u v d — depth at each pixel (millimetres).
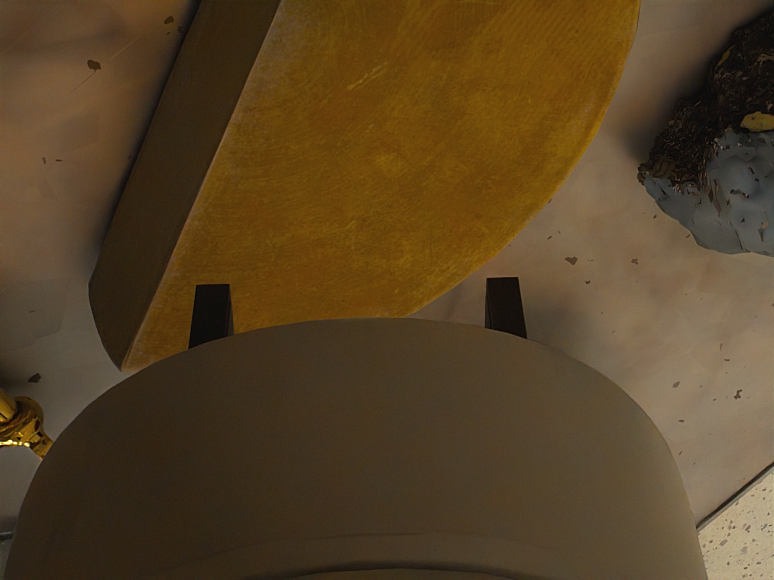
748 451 424
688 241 375
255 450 165
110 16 287
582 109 305
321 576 134
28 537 170
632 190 359
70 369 322
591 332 377
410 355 179
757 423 419
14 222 300
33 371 319
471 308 358
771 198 339
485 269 354
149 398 177
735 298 391
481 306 359
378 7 273
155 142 295
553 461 172
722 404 410
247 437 167
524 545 142
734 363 404
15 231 301
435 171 298
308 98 277
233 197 282
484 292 357
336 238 297
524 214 314
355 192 293
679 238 373
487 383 178
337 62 275
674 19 339
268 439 167
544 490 167
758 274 390
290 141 280
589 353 381
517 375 182
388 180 294
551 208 352
